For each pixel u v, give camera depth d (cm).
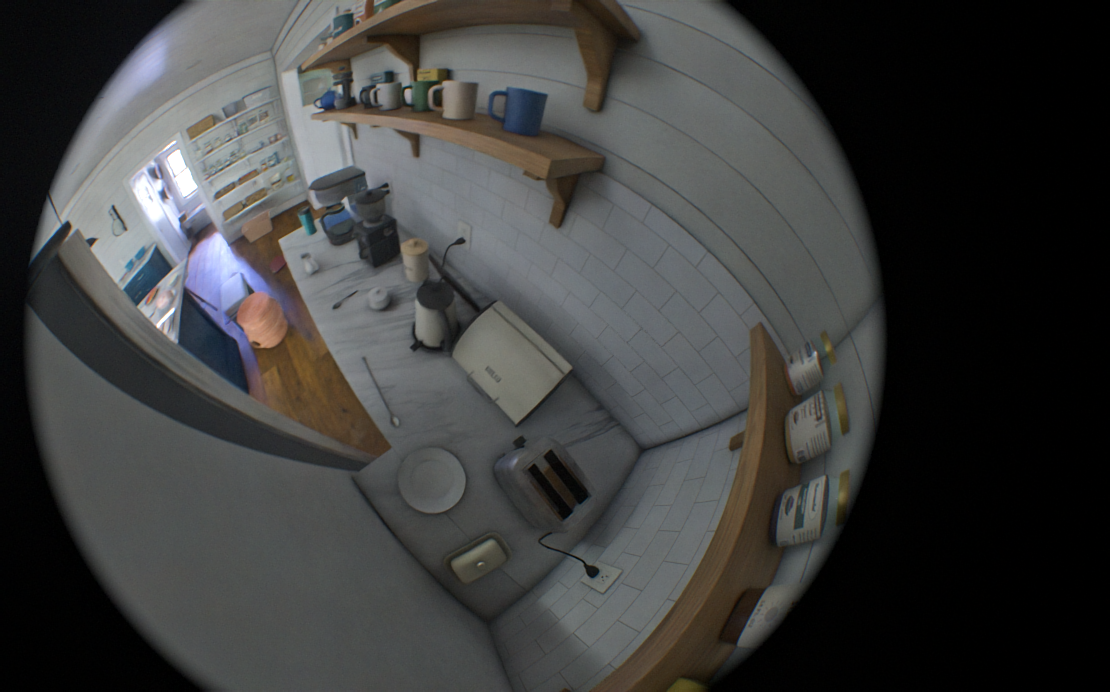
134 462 6.1
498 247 81.5
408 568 44.1
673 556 22.4
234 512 15.6
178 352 22.2
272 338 179.9
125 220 93.7
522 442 58.5
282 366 179.3
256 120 168.8
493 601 45.7
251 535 15.4
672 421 54.9
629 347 59.2
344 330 92.8
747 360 28.7
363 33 29.0
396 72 57.3
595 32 13.5
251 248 266.8
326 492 42.7
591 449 71.9
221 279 235.2
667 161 27.3
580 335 73.3
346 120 61.5
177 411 17.2
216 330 154.9
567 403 80.8
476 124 39.4
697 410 45.6
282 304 213.8
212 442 19.5
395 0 21.6
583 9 9.3
